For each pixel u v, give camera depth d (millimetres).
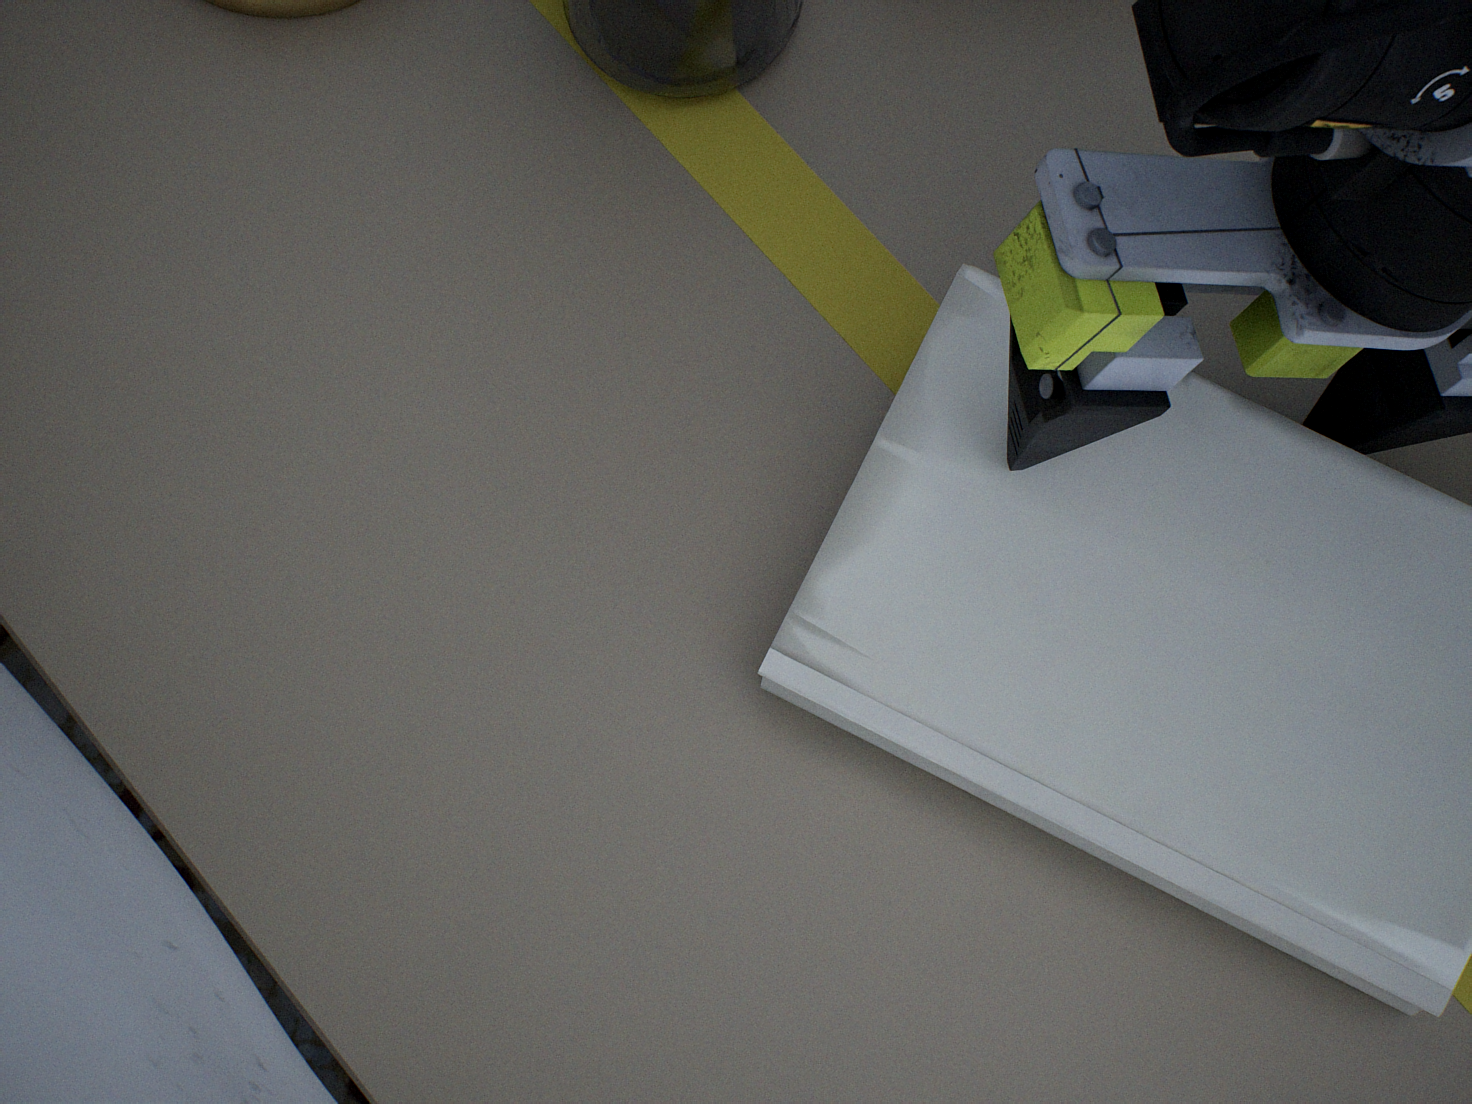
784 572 588
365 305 607
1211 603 547
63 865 422
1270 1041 557
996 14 631
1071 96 624
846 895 566
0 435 597
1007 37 629
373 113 622
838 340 605
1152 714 544
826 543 555
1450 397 536
